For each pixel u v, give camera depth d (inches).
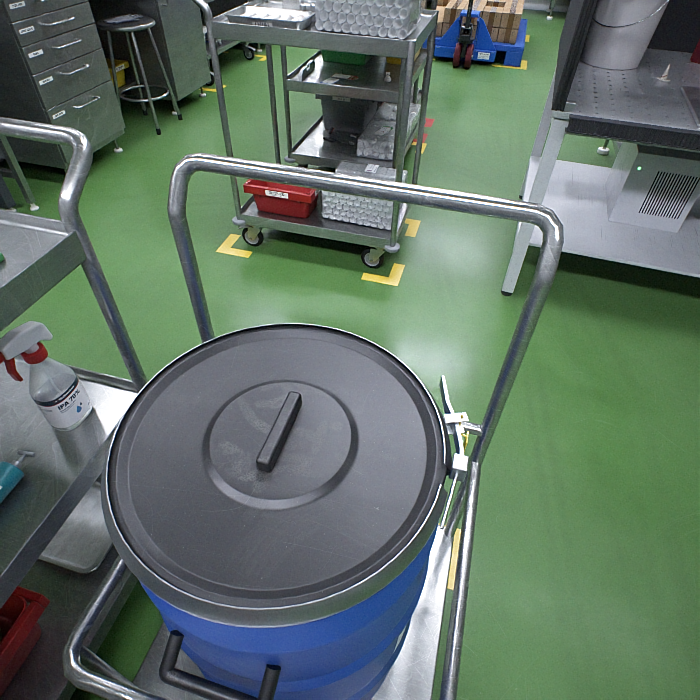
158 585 16.88
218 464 20.32
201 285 31.25
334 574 17.47
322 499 19.52
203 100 141.01
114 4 116.43
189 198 99.98
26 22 83.84
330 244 89.07
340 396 23.33
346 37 59.41
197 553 17.89
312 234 80.42
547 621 45.12
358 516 19.05
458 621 27.67
